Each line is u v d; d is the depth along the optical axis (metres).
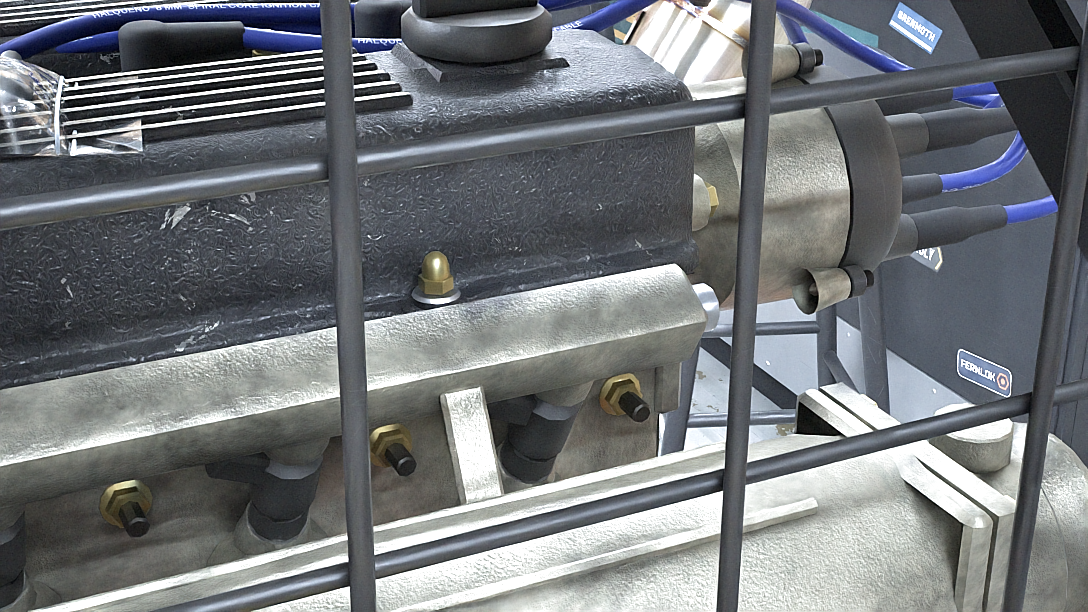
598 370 0.511
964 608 0.477
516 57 0.566
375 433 0.557
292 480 0.499
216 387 0.457
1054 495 0.513
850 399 0.535
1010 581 0.363
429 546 0.295
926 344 2.332
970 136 0.673
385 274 0.543
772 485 0.475
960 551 0.471
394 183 0.533
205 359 0.462
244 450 0.468
